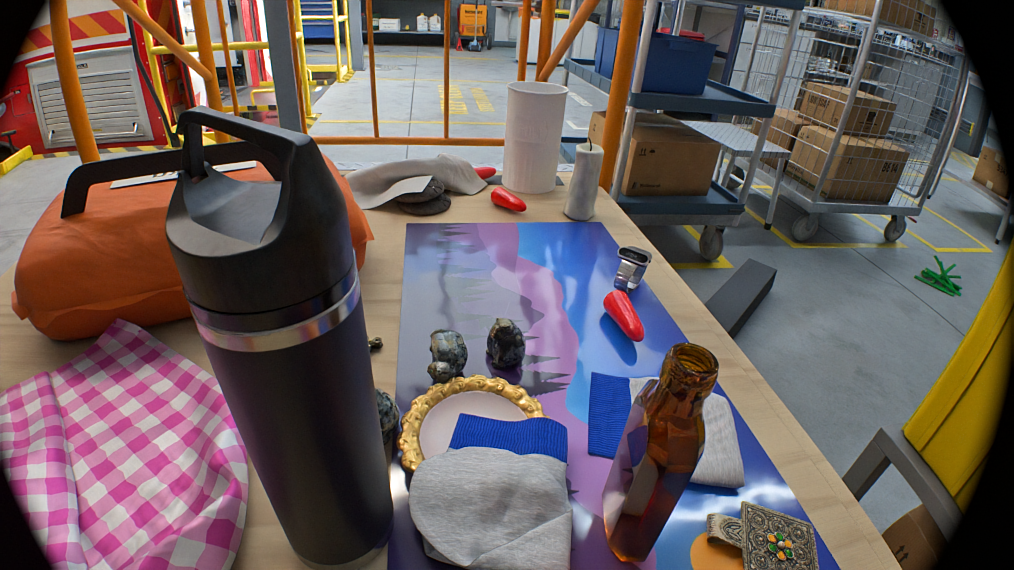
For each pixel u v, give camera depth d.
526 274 0.593
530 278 0.585
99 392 0.378
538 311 0.526
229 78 1.255
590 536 0.308
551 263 0.620
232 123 0.159
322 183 0.170
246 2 3.776
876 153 1.733
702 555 0.297
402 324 0.492
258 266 0.157
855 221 2.186
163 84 2.528
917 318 1.468
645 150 1.535
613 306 0.504
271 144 0.160
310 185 0.164
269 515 0.306
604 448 0.369
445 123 1.417
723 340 0.508
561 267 0.613
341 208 0.181
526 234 0.690
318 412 0.201
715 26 3.707
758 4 1.310
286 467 0.213
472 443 0.361
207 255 0.153
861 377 1.201
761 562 0.286
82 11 2.185
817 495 0.337
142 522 0.283
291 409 0.193
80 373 0.393
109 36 2.300
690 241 1.852
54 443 0.306
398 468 0.346
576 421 0.394
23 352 0.408
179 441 0.342
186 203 0.169
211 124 0.161
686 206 1.540
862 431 1.035
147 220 0.424
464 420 0.380
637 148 1.528
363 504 0.253
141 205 0.434
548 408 0.405
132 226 0.418
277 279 0.163
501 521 0.300
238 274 0.156
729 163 1.805
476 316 0.512
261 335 0.171
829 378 1.195
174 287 0.434
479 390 0.401
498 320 0.436
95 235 0.403
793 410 1.093
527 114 0.759
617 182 1.464
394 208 0.744
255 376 0.181
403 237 0.662
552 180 0.839
